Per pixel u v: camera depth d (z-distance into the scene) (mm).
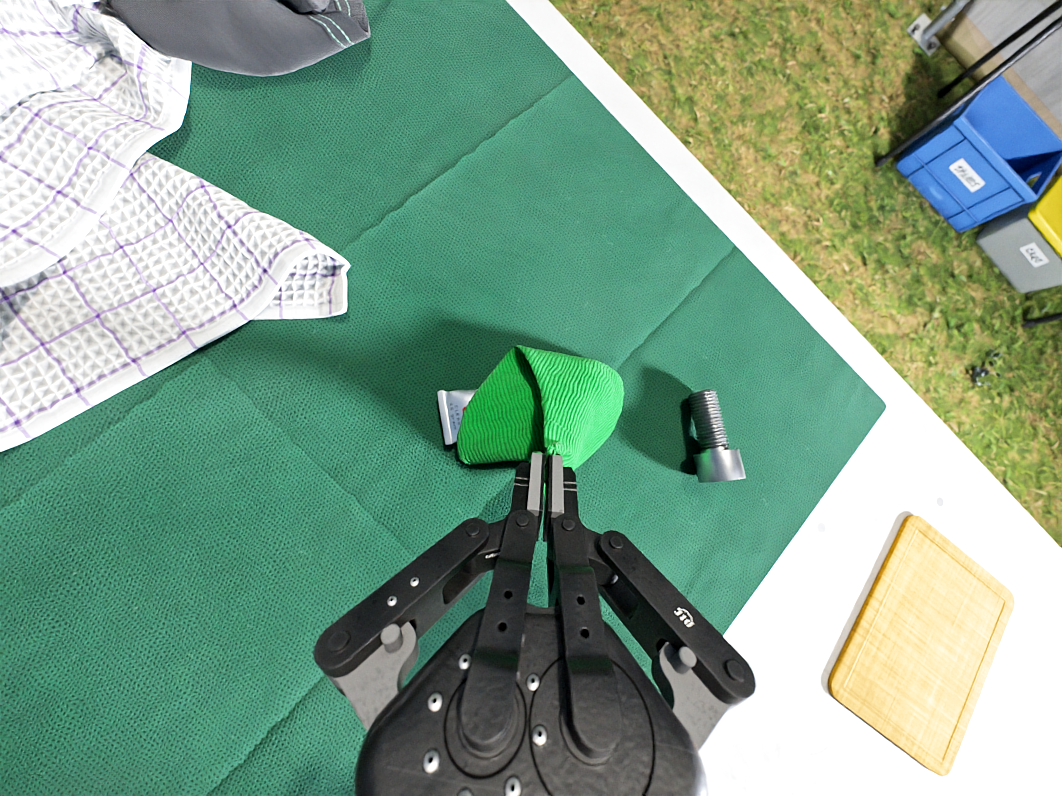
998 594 276
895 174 1307
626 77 1156
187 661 187
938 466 284
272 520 201
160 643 186
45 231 190
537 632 97
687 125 1159
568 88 264
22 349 188
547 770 74
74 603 182
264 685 191
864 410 277
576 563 115
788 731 239
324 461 209
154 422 197
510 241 244
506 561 109
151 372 197
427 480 217
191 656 188
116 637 184
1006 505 292
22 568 180
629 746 79
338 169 229
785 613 248
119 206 199
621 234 258
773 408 264
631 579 112
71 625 181
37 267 186
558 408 192
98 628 183
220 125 220
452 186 241
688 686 96
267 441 205
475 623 97
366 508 210
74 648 180
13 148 189
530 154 253
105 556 187
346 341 218
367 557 207
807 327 277
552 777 74
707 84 1207
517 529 124
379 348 221
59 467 187
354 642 89
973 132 1117
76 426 191
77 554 185
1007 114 1209
